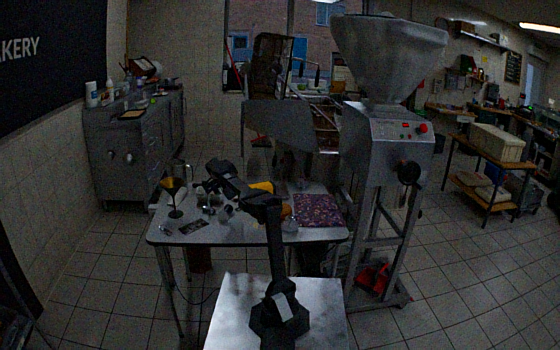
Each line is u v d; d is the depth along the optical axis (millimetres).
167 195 1527
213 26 3815
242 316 959
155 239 1174
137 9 3538
